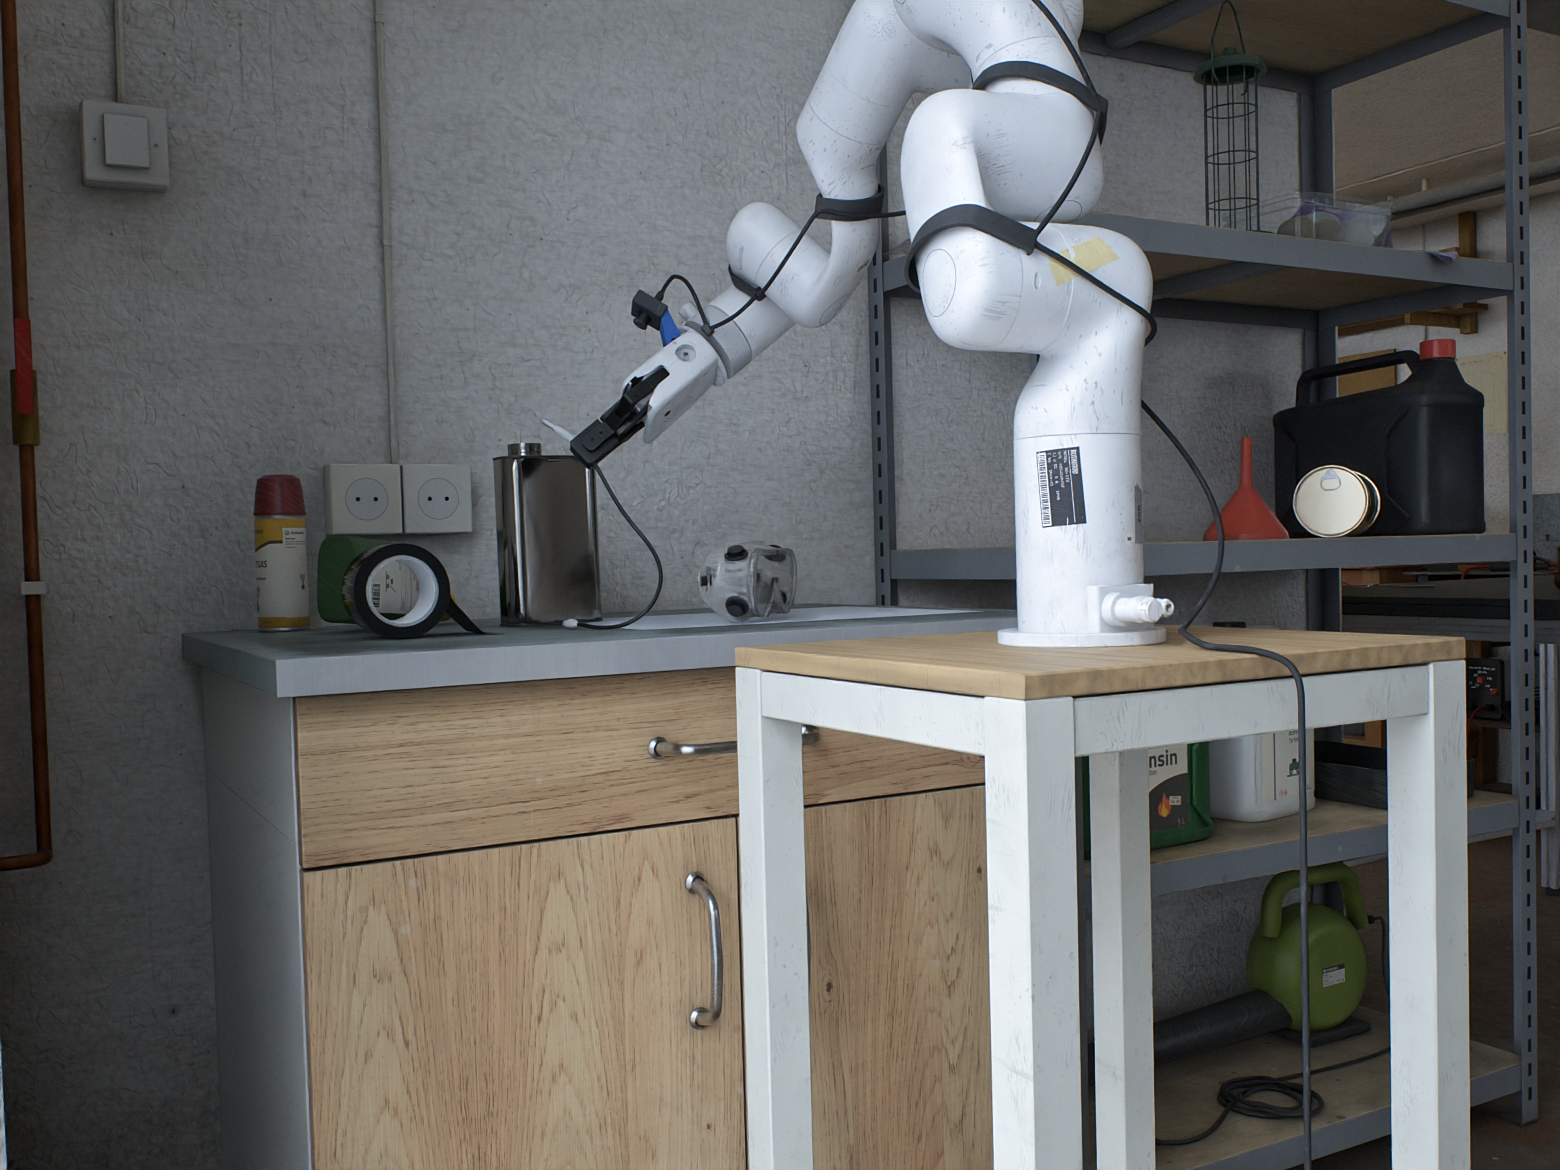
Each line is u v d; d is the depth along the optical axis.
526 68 1.832
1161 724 0.894
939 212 1.031
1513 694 2.246
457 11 1.787
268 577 1.592
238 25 1.662
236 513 1.669
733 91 1.977
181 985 1.648
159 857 1.634
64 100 1.575
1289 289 2.314
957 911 1.487
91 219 1.590
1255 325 2.475
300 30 1.696
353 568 1.383
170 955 1.642
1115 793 1.308
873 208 1.383
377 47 1.731
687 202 1.945
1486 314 5.292
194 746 1.651
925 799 1.465
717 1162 1.355
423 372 1.774
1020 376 2.227
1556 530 5.061
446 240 1.785
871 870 1.434
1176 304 2.373
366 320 1.739
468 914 1.234
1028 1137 0.849
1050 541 1.055
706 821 1.344
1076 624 1.049
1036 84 1.083
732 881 1.358
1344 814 2.131
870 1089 1.438
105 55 1.594
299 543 1.606
